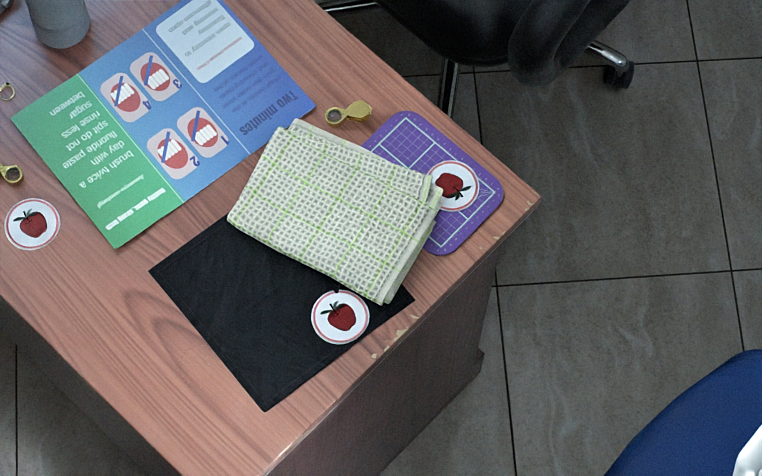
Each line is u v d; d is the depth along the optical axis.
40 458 2.750
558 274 2.881
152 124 2.152
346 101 2.169
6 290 2.067
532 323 2.848
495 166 2.137
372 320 2.057
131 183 2.119
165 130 2.149
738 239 2.909
